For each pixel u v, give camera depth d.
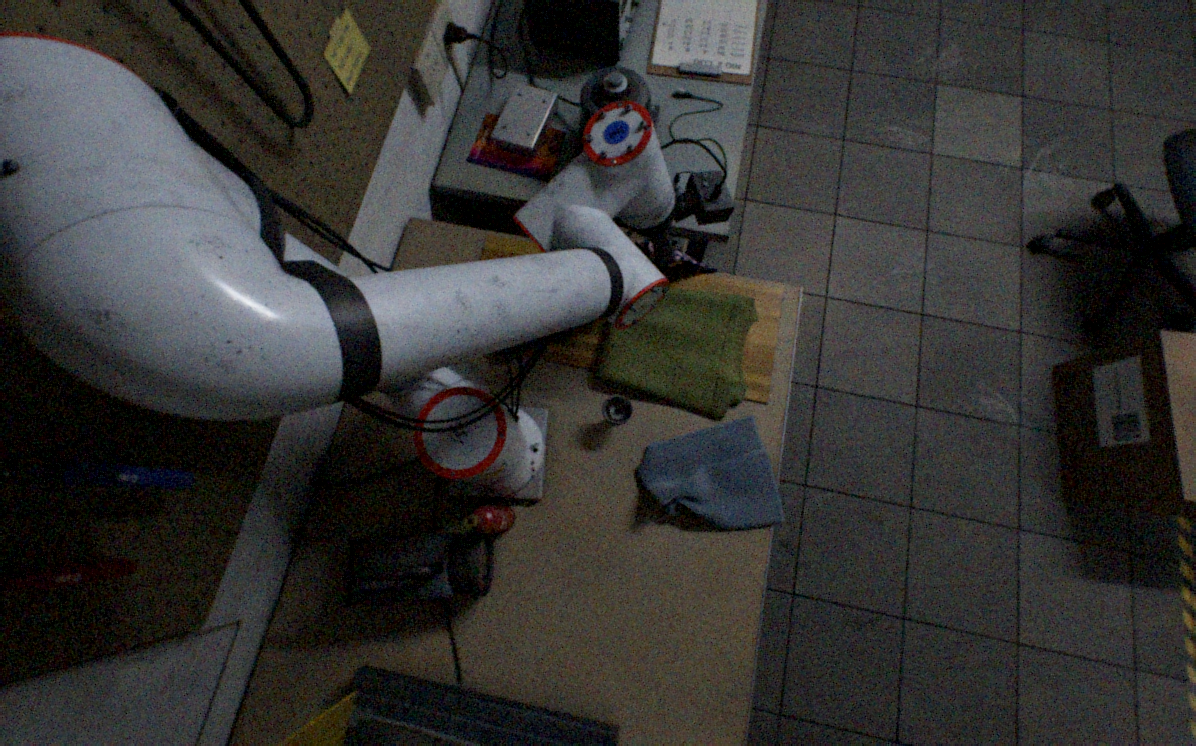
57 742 0.514
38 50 0.273
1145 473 1.380
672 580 0.799
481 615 0.791
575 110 1.071
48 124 0.252
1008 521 1.614
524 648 0.778
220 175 0.328
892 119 1.995
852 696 1.497
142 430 0.512
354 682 0.727
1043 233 1.862
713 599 0.791
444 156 1.048
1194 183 1.387
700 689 0.760
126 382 0.247
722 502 0.816
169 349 0.242
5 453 0.372
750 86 1.079
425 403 0.647
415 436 0.632
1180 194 1.406
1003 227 1.871
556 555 0.811
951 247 1.854
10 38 0.270
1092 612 1.544
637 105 0.553
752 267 1.846
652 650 0.775
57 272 0.229
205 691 0.702
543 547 0.815
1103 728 1.467
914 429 1.692
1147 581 1.563
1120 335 1.763
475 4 1.091
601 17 1.003
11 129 0.247
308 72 0.635
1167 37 2.073
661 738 0.745
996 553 1.591
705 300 0.891
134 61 0.440
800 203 1.909
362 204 0.838
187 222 0.256
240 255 0.270
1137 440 1.413
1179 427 1.322
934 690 1.498
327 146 0.694
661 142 1.048
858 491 1.643
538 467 0.818
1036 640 1.527
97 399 0.464
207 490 0.606
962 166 1.938
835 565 1.589
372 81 0.761
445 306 0.352
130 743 0.600
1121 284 1.694
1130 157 1.936
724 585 0.796
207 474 0.602
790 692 1.502
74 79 0.273
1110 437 1.493
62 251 0.230
